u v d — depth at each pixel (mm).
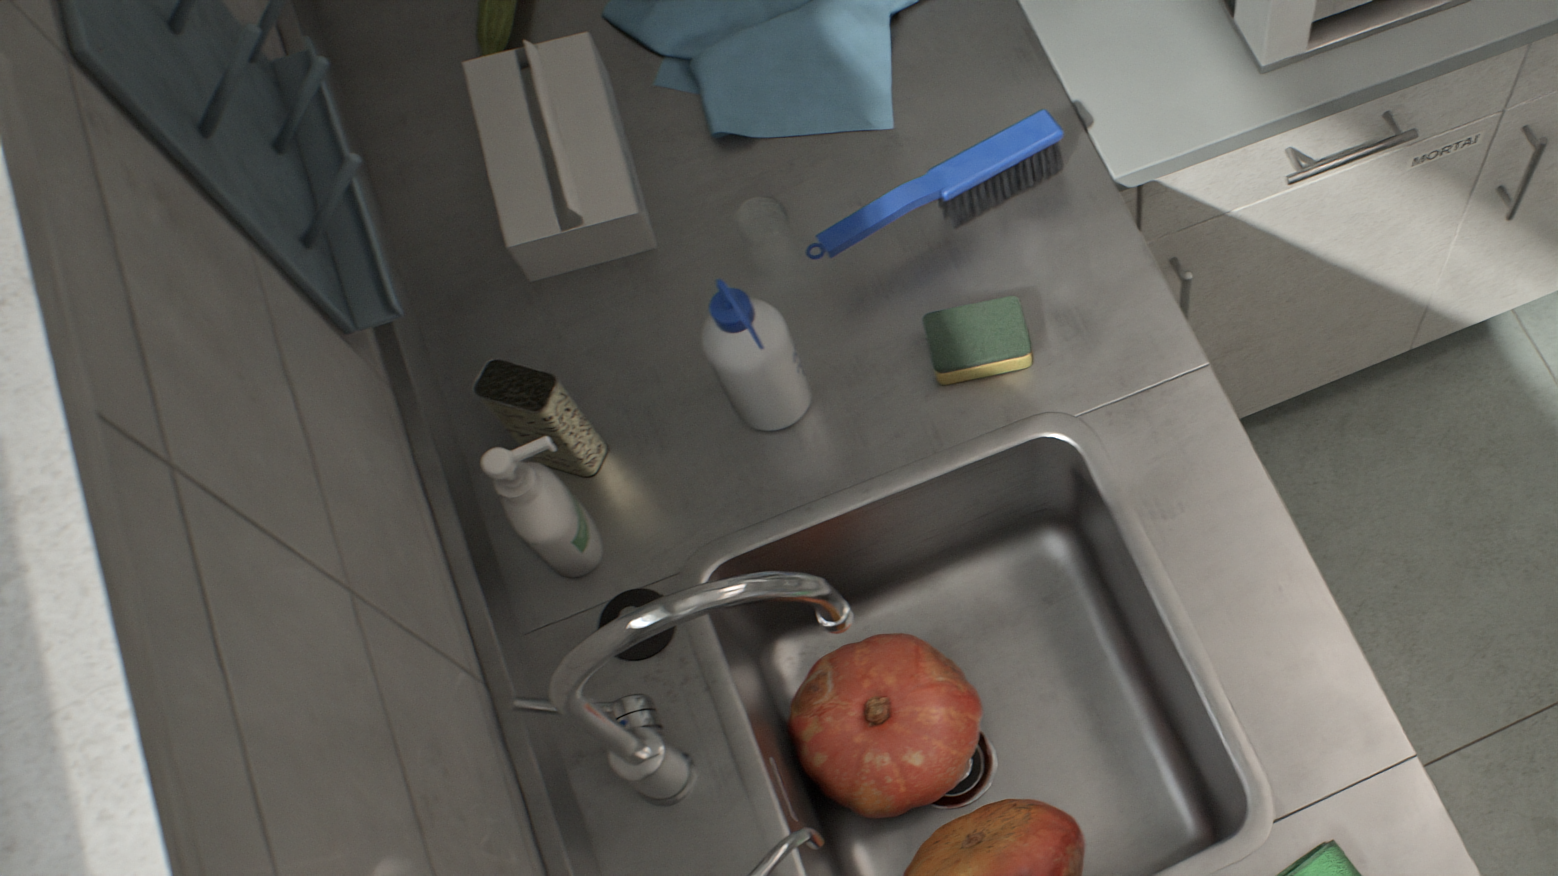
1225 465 1373
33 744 631
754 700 1340
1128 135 1501
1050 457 1413
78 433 693
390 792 895
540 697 1250
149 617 695
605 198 1370
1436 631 2283
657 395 1366
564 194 1387
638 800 1230
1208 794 1427
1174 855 1435
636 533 1316
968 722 1395
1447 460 2392
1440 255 2077
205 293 937
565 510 1222
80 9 894
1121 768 1466
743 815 1230
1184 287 1735
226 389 905
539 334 1382
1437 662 2265
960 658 1498
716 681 1269
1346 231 1884
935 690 1384
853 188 1460
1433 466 2386
